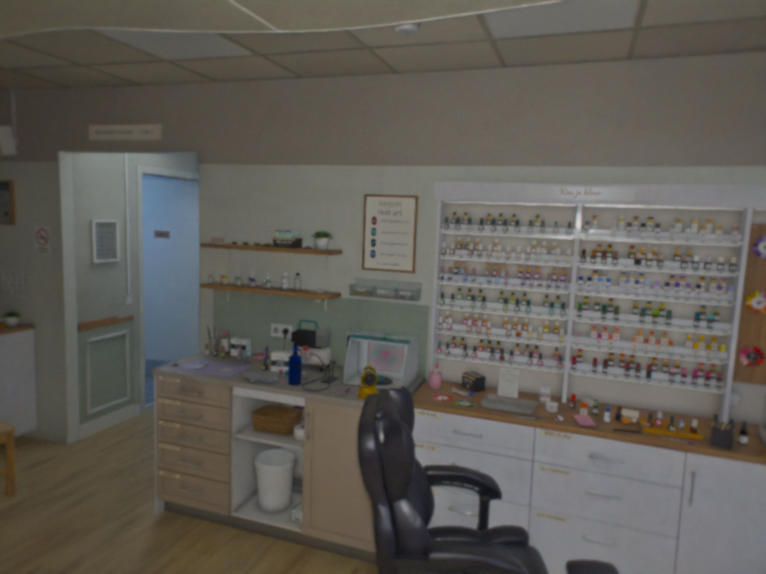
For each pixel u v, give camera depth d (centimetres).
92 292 438.1
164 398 322.8
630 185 267.7
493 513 273.9
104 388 456.3
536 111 290.0
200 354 358.2
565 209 288.6
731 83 260.4
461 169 306.5
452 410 273.3
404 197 317.2
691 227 268.3
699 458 240.2
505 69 293.0
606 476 253.8
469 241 304.2
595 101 280.2
